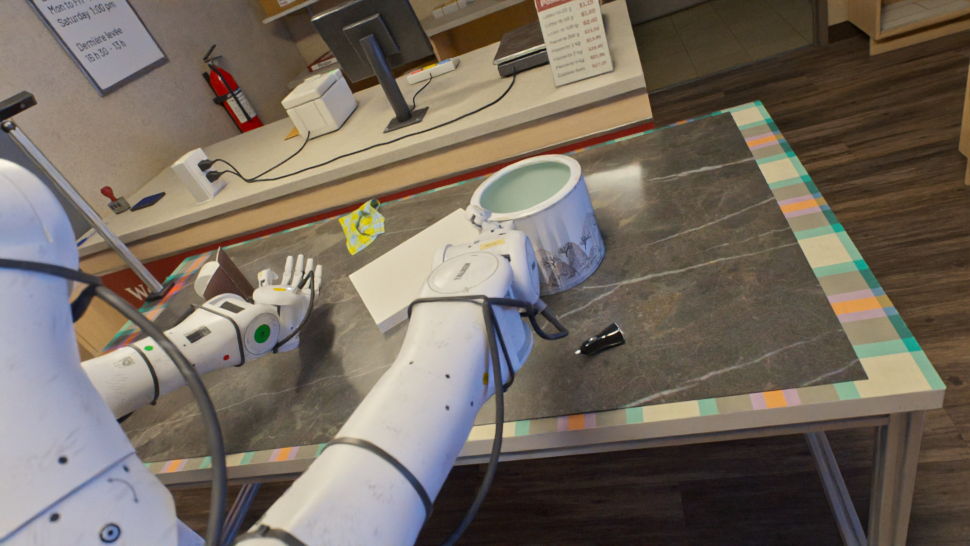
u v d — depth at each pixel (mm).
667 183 1010
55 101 1924
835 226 775
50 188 1854
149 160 2240
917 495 1184
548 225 806
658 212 950
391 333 957
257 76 2988
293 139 1835
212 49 2599
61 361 254
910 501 687
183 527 510
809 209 822
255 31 3049
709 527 1290
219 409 967
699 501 1345
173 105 2411
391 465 333
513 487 1564
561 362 759
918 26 2560
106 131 2086
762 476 1337
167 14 2481
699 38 3731
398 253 1127
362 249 1252
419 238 1145
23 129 1805
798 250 761
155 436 973
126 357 679
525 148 1342
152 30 2384
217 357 765
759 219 840
